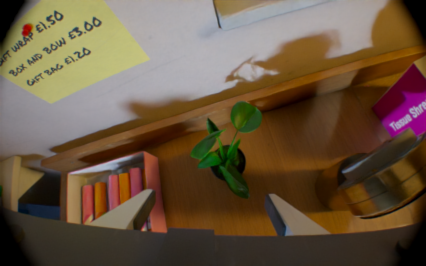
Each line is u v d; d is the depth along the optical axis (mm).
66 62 190
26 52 164
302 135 341
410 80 228
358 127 324
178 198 347
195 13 202
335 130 331
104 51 192
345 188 157
